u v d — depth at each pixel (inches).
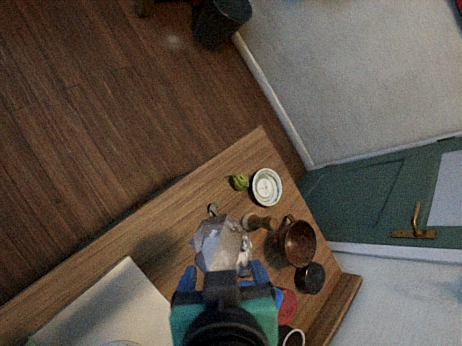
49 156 39.49
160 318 15.66
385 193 40.51
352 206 43.25
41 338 11.66
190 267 9.42
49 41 42.04
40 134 39.15
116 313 14.22
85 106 44.43
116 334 13.92
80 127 43.34
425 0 33.89
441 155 39.43
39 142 38.87
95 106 45.54
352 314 23.57
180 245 18.28
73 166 41.57
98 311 13.66
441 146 41.04
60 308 13.06
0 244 32.99
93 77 46.10
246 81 69.40
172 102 55.32
